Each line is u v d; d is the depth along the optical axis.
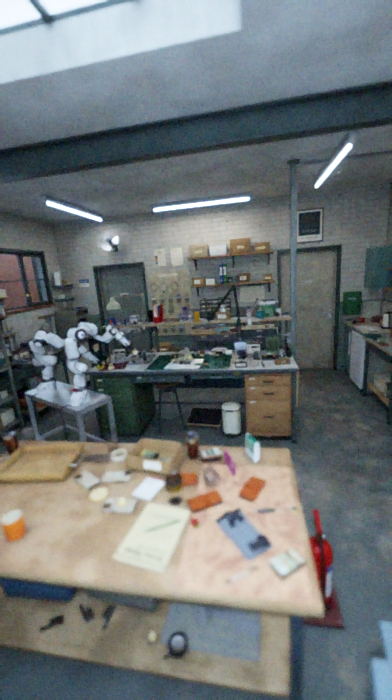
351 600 1.701
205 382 3.991
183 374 3.281
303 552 1.140
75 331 2.838
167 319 3.810
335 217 4.734
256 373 3.136
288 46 1.502
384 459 2.873
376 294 4.913
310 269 5.067
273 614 1.477
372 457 2.916
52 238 5.526
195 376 3.262
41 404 4.382
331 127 1.987
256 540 1.136
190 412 3.945
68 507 1.462
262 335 4.850
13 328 4.545
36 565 1.171
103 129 2.199
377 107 1.947
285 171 3.527
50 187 3.436
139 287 5.659
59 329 5.541
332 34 1.442
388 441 3.149
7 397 3.916
